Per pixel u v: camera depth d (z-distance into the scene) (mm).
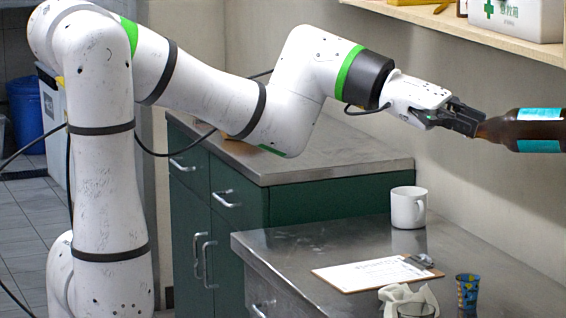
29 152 6890
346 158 3203
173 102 2207
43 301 4742
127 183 2003
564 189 2588
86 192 1994
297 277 2702
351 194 3162
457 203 3027
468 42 2896
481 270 2720
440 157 3084
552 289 2598
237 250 2968
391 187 3197
